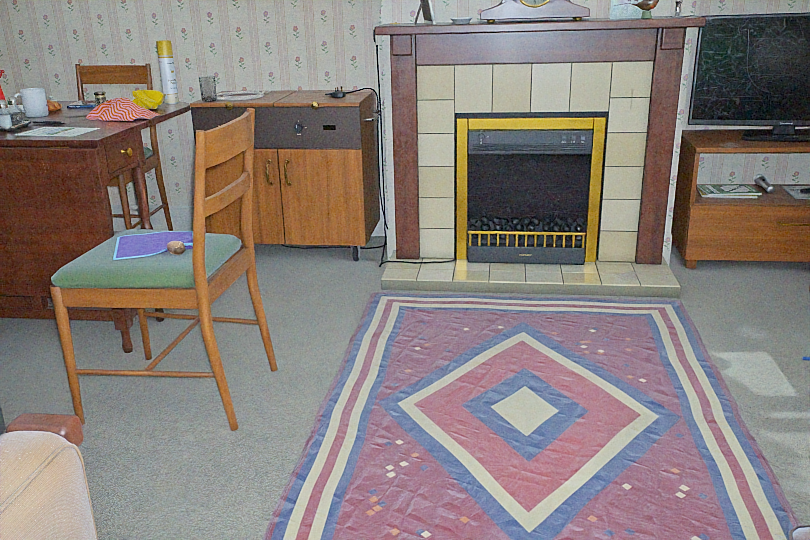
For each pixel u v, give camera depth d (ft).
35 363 8.454
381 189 12.119
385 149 11.883
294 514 5.855
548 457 6.482
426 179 10.422
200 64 11.821
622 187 10.093
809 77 9.925
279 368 8.165
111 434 7.055
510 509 5.862
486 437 6.788
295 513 5.865
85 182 7.742
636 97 9.696
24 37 12.065
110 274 6.669
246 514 5.926
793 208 10.002
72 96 12.295
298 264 11.209
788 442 6.648
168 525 5.838
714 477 6.175
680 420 6.970
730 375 7.766
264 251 11.806
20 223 8.009
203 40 11.685
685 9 9.566
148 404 7.541
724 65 10.139
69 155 7.662
